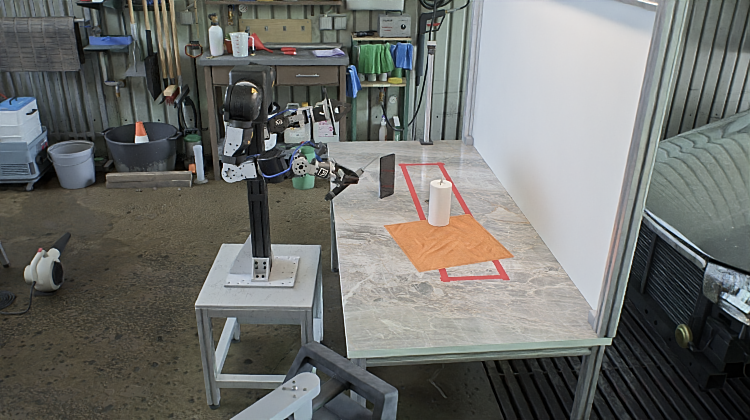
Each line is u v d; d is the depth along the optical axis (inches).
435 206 86.03
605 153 65.36
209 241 140.36
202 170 170.09
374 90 182.70
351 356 62.28
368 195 96.59
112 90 175.45
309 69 161.50
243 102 73.66
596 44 66.65
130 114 178.67
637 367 103.27
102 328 110.25
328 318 114.54
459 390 97.72
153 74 163.20
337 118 90.82
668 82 53.26
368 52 165.83
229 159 76.21
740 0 181.69
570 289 73.06
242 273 91.38
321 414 49.34
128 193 163.34
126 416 90.95
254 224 88.38
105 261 131.47
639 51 57.94
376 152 114.26
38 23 157.38
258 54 163.86
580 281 72.41
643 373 101.80
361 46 165.38
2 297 117.56
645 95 54.60
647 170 56.71
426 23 173.30
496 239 84.07
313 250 99.03
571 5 72.70
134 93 176.24
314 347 51.78
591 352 65.81
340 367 49.39
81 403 93.20
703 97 193.75
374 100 183.99
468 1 172.72
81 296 119.22
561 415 92.92
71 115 174.35
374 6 169.06
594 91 67.48
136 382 97.62
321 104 178.03
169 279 125.47
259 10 170.01
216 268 93.40
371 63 166.29
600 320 64.04
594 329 65.48
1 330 108.92
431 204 86.44
